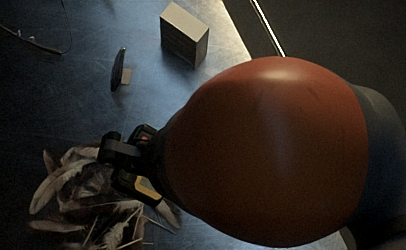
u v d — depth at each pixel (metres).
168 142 0.536
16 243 0.968
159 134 0.642
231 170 0.429
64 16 1.066
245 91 0.434
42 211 0.982
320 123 0.435
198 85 1.044
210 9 1.079
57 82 1.036
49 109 1.024
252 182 0.424
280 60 0.466
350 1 2.094
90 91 1.034
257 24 2.059
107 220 0.981
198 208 0.470
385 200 0.494
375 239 0.484
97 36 1.059
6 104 1.023
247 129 0.425
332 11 2.082
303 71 0.454
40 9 1.067
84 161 0.992
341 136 0.447
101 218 0.967
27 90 1.031
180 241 0.980
